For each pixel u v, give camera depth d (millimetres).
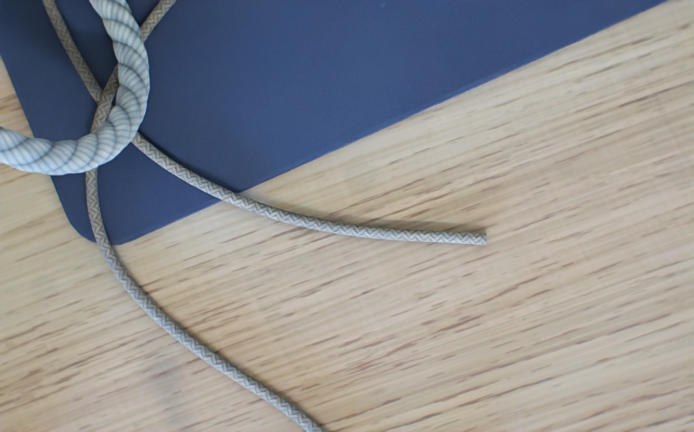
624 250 590
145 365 590
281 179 604
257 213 599
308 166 605
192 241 601
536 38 609
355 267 595
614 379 579
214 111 610
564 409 577
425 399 581
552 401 578
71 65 618
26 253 603
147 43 618
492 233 594
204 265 598
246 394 586
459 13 614
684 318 583
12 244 605
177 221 603
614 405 577
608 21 609
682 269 587
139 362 591
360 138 605
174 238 601
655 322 583
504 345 584
